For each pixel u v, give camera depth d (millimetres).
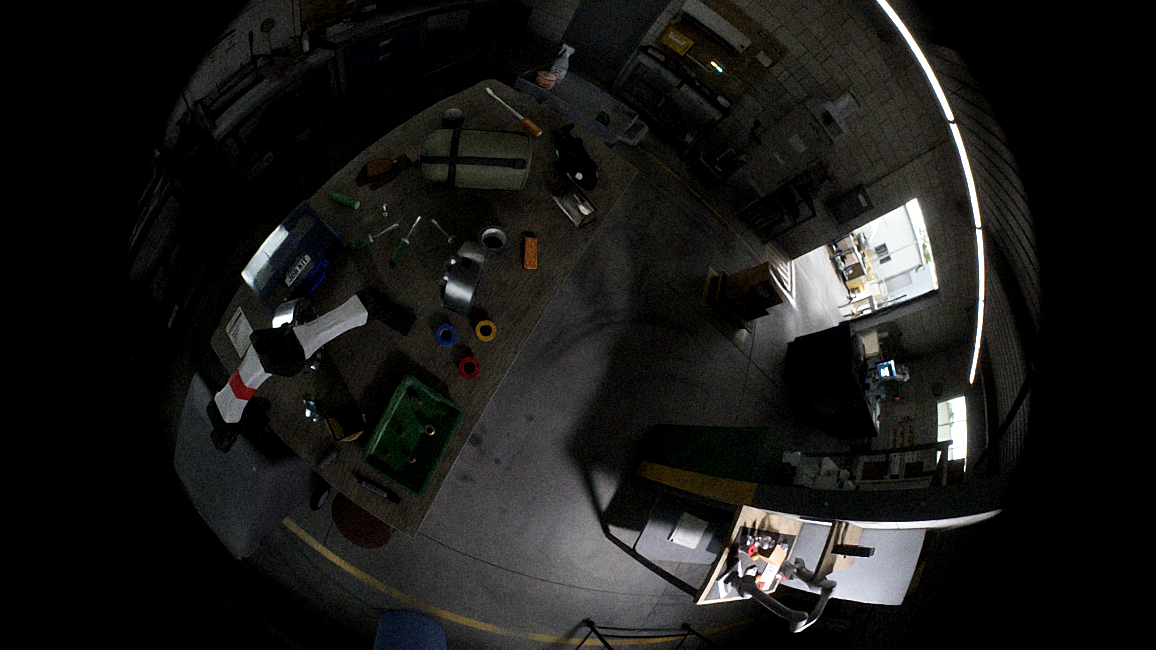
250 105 409
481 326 802
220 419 189
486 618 1012
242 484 268
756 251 3184
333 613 544
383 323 690
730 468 1153
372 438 568
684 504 1457
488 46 2056
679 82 2210
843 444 3477
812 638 1297
